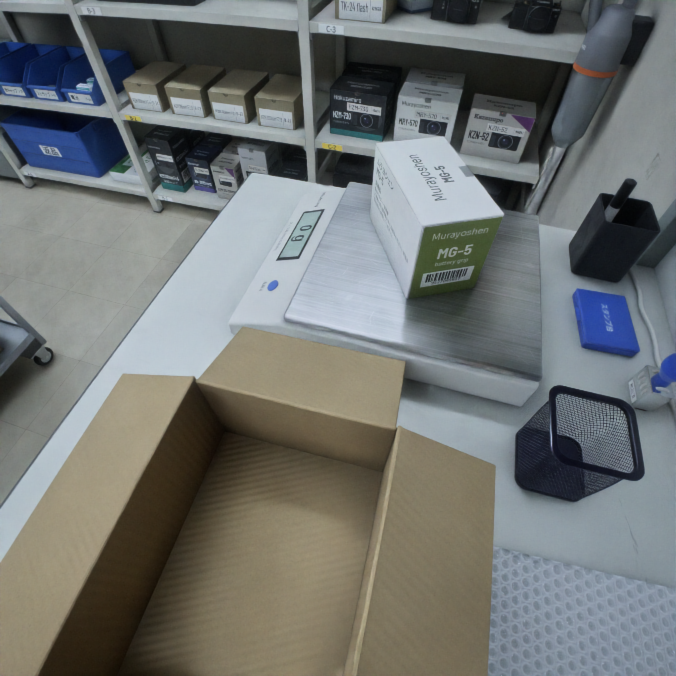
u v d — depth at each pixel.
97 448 0.322
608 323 0.517
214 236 0.641
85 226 1.979
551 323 0.537
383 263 0.504
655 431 0.443
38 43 1.932
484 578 0.276
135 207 2.073
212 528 0.375
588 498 0.400
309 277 0.489
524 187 1.632
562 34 1.129
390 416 0.327
